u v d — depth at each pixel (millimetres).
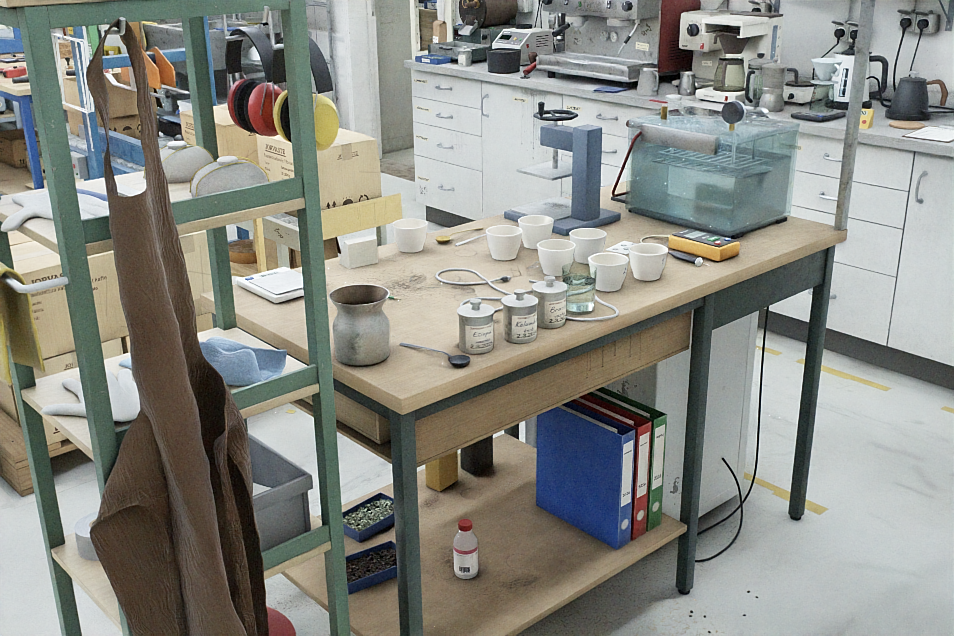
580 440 2612
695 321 2522
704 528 3094
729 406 3031
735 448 3119
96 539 1671
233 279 3934
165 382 1543
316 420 1913
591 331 2188
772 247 2657
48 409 1769
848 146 2701
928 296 3839
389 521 2725
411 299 2344
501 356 2046
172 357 1540
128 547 1686
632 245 2464
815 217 4102
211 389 1691
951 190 3676
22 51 6547
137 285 1487
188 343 1637
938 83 3996
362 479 3379
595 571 2533
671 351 2509
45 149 1453
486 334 2045
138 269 1480
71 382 1855
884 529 3081
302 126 1704
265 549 1950
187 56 1923
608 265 2334
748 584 2842
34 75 1411
